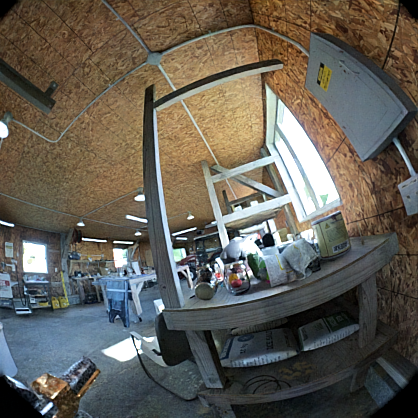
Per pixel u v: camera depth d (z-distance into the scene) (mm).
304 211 1730
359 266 340
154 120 866
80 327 1587
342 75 280
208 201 4287
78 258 4014
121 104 1124
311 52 344
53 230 3420
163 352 685
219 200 4437
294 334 651
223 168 2519
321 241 576
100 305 3326
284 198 1848
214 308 467
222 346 771
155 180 708
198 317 470
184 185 3032
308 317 773
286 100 969
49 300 2300
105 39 531
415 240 186
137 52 736
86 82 773
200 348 463
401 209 268
